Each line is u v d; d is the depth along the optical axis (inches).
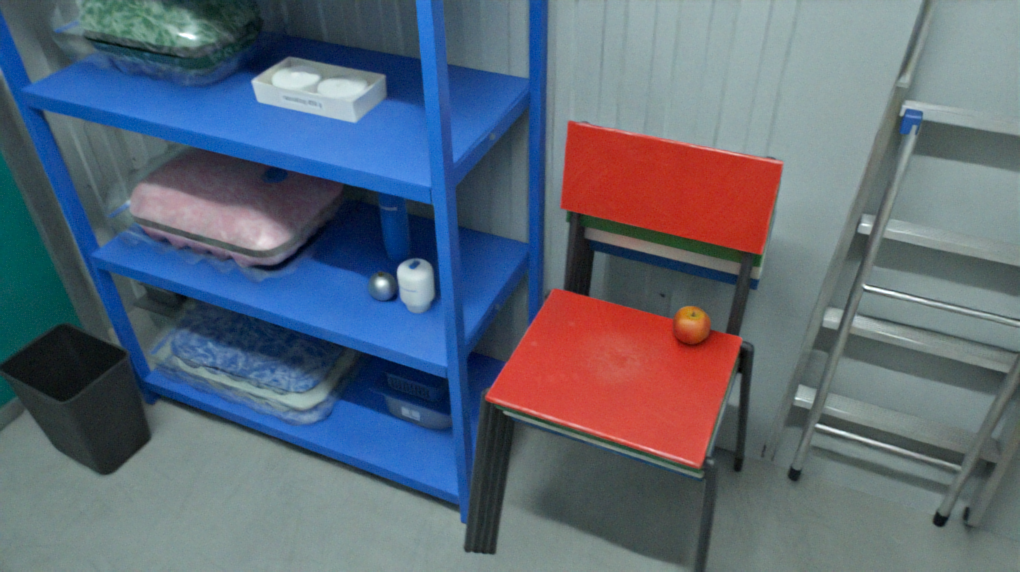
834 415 70.71
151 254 75.71
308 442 79.59
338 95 60.47
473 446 78.61
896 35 53.75
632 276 74.36
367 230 78.27
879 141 55.33
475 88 64.62
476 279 72.21
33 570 73.38
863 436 70.22
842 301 67.21
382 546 74.72
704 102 61.64
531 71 63.98
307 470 81.54
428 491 75.81
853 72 56.22
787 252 66.62
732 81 60.03
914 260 62.51
